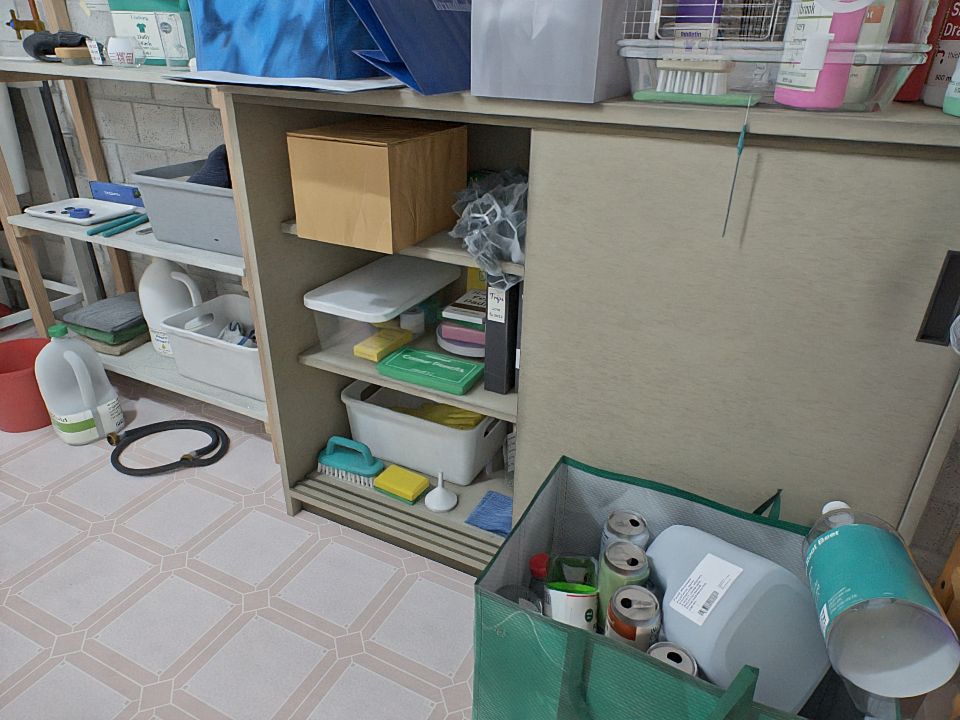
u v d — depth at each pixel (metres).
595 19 0.760
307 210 1.117
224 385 1.687
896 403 0.803
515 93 0.836
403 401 1.732
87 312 1.876
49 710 1.055
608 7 0.766
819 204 0.754
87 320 1.839
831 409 0.841
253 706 1.064
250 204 1.157
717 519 0.934
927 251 0.726
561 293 0.949
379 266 1.501
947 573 0.792
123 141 1.889
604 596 0.878
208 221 1.465
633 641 0.780
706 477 0.962
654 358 0.923
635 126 0.806
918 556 1.319
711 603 0.741
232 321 1.866
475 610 0.787
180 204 1.478
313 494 1.425
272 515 1.476
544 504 0.974
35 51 1.492
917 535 1.303
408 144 1.044
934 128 0.670
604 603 0.882
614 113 0.803
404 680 1.110
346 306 1.273
